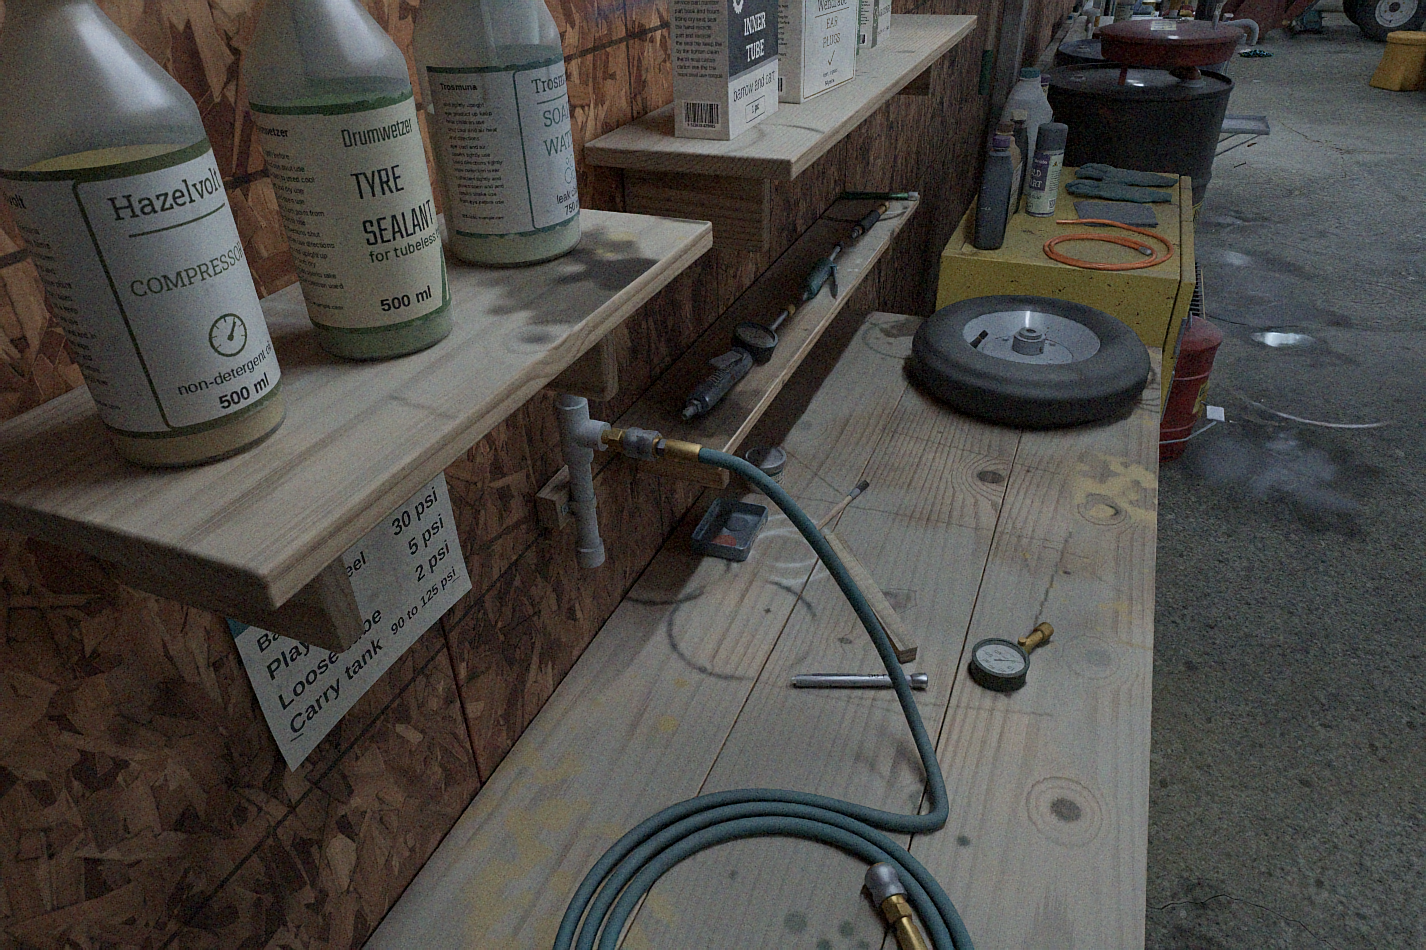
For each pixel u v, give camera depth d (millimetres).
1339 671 2187
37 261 339
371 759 724
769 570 1142
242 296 373
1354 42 9454
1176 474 2912
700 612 1081
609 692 979
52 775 481
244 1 501
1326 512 2717
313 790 668
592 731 935
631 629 1060
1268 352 3607
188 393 365
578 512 891
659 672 1001
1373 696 2119
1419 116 6730
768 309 1243
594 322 508
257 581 324
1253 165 5803
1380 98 7264
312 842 678
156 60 462
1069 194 2336
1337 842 1809
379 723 724
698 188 889
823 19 945
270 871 643
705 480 1044
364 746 713
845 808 833
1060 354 1497
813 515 1237
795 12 908
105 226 327
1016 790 858
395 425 407
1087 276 1910
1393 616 2338
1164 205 2236
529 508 874
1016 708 942
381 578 686
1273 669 2200
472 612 817
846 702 956
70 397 441
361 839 731
